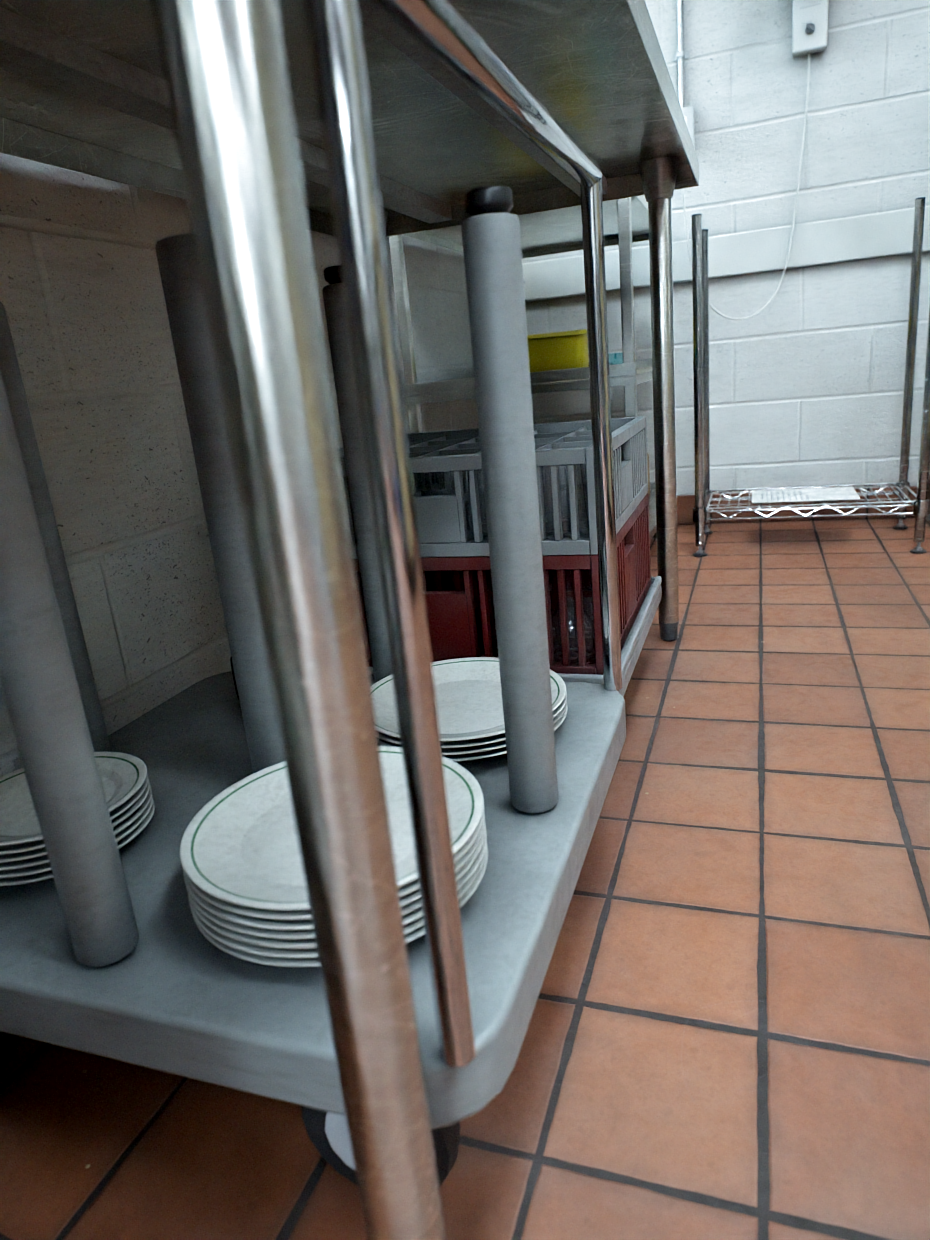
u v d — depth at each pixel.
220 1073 0.521
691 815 1.047
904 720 1.245
